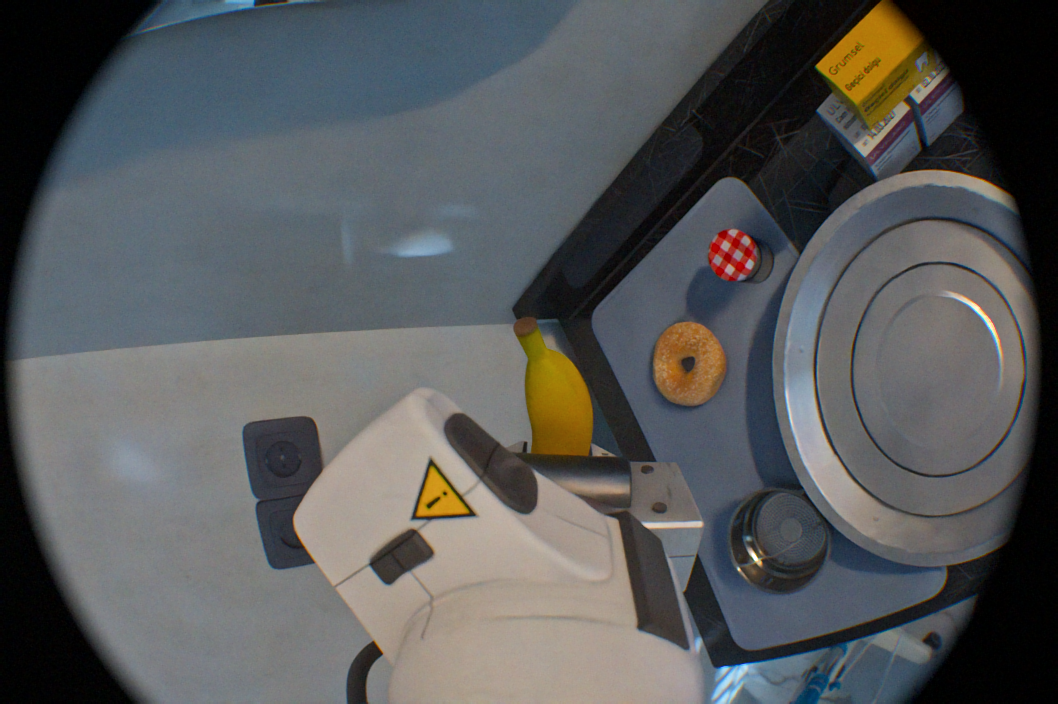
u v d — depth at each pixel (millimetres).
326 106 244
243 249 316
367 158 298
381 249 391
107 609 284
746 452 411
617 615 91
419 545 106
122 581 304
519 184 385
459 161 336
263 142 244
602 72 298
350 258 384
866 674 857
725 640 424
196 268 305
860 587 300
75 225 198
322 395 464
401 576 111
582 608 92
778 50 280
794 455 326
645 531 128
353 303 442
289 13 174
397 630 113
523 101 303
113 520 309
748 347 405
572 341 606
